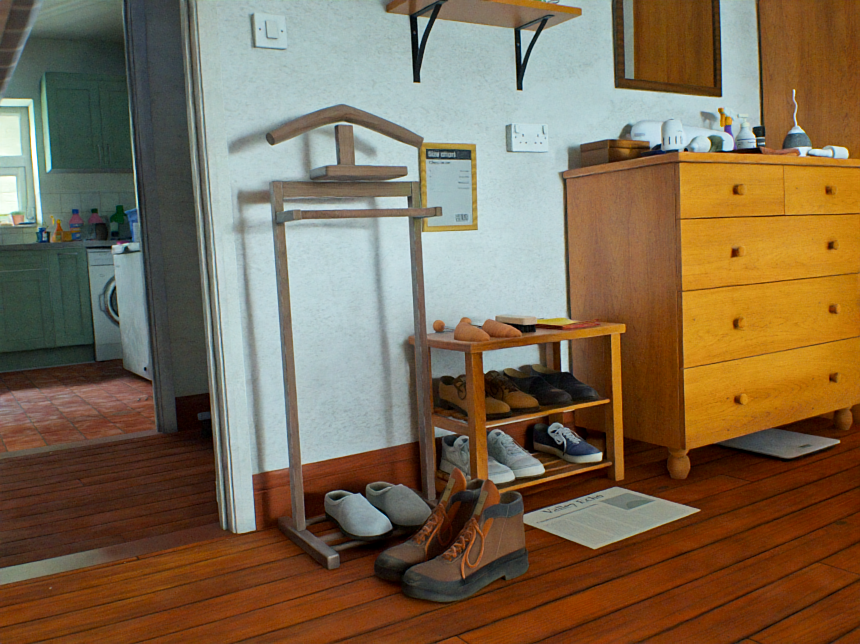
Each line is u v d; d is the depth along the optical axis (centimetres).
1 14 40.5
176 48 335.1
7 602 172.5
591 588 166.8
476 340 210.2
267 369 214.2
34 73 620.0
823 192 261.0
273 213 193.8
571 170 258.3
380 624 155.6
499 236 252.4
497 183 250.9
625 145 254.0
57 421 380.1
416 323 215.5
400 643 147.8
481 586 167.8
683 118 293.6
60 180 635.3
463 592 164.6
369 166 191.7
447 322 243.8
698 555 180.8
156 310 335.8
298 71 214.3
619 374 237.7
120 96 625.1
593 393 233.4
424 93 235.1
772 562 173.8
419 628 153.3
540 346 263.8
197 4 198.3
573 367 268.6
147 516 230.0
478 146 246.3
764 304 247.2
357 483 228.6
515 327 227.9
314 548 189.6
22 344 574.9
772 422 252.7
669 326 232.1
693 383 231.8
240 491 210.8
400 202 232.9
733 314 239.6
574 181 259.8
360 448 230.4
